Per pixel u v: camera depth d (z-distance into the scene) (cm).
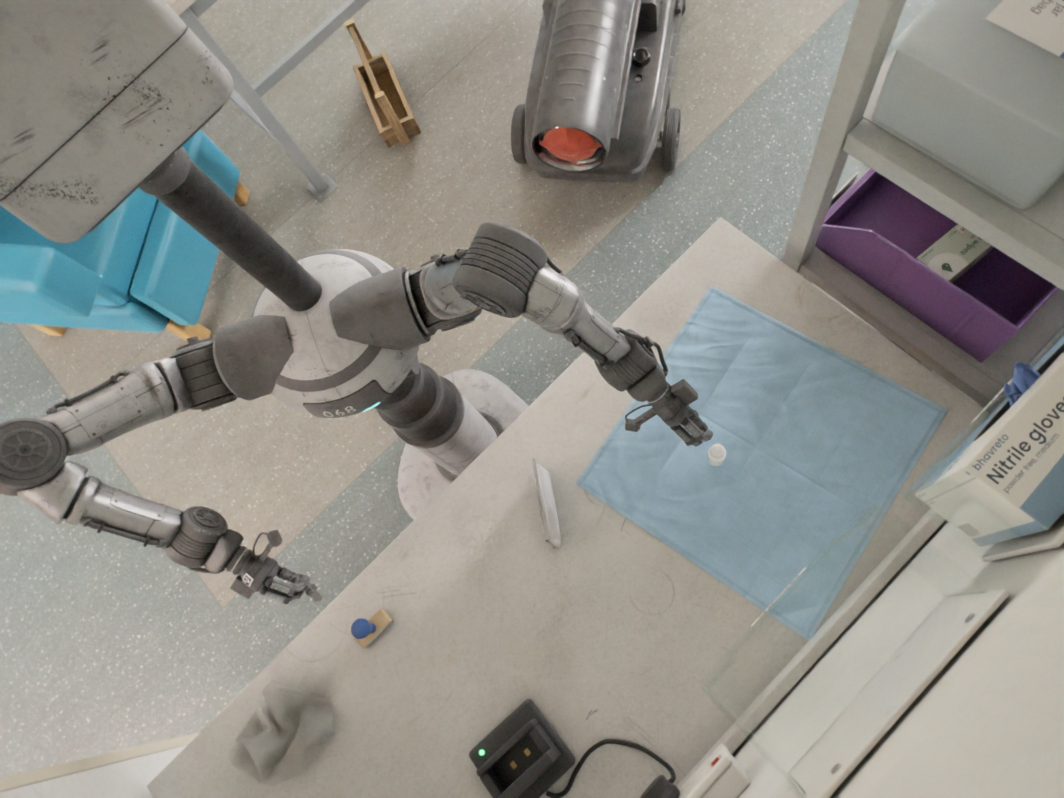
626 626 101.0
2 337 249.0
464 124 243.6
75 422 92.5
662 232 218.7
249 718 106.1
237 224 81.8
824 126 87.6
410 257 231.3
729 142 224.1
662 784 76.4
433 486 179.0
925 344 109.9
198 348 102.2
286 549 208.3
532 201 229.9
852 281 114.8
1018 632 46.6
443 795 98.5
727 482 104.6
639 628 100.7
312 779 102.1
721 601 99.9
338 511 209.1
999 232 79.9
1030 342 107.4
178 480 221.0
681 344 112.1
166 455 224.4
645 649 99.7
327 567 204.6
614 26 189.0
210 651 203.0
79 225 52.6
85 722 202.9
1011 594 53.1
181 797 104.4
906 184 85.2
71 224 52.2
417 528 110.5
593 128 180.1
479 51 252.0
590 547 105.2
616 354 88.9
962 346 108.0
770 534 101.4
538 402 113.4
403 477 181.3
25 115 48.3
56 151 50.0
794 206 213.8
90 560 217.8
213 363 102.7
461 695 102.0
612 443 109.2
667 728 96.3
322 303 100.1
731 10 239.0
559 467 109.6
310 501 211.5
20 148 48.8
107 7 48.4
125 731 200.2
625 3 193.2
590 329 84.8
